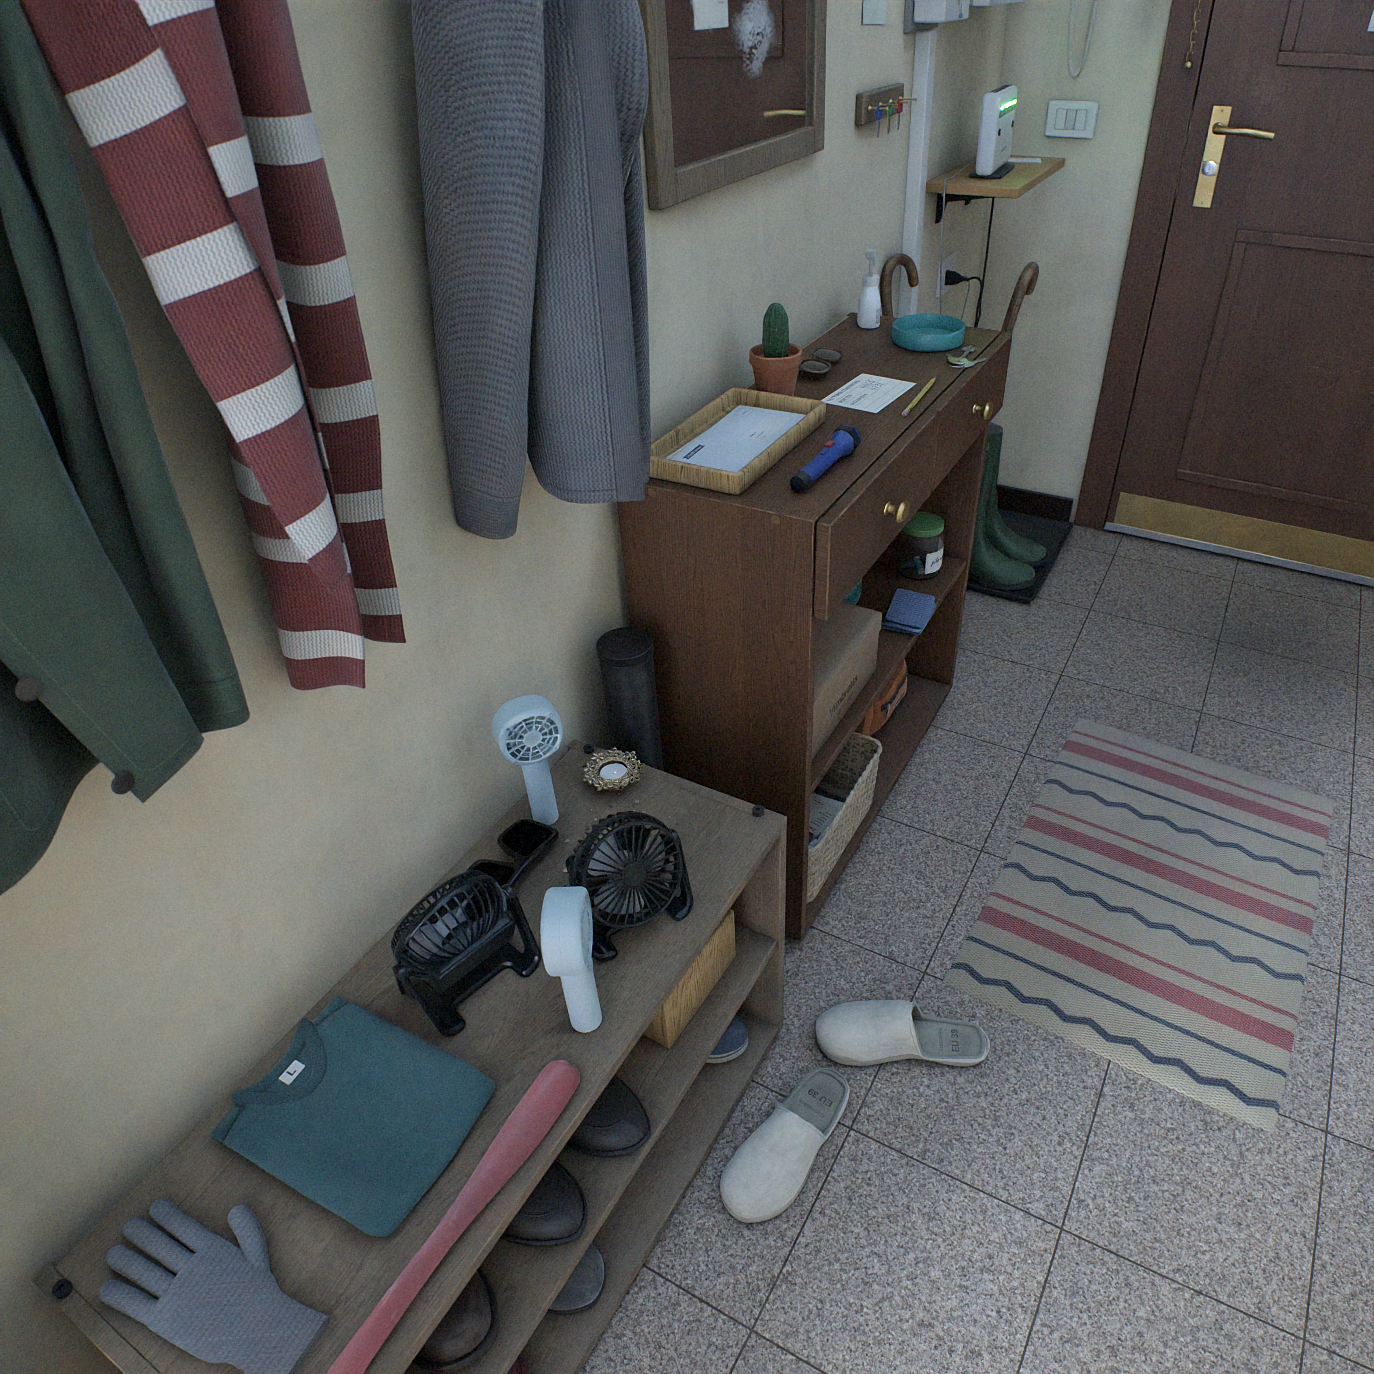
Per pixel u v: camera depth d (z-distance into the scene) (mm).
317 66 739
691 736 1470
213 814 864
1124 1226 1244
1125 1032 1469
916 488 1395
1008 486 2810
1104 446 2588
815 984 1581
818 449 1296
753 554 1208
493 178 794
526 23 725
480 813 1231
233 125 567
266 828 924
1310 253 2093
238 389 642
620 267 880
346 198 801
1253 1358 1106
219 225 588
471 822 1219
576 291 884
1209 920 1627
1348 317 2123
